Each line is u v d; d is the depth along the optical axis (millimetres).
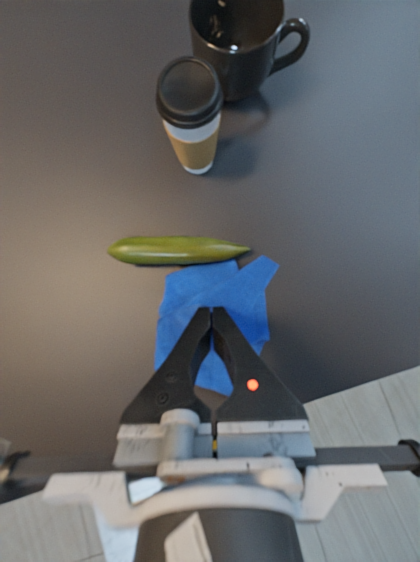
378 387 915
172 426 85
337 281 278
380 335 269
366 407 906
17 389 272
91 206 299
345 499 868
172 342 262
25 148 312
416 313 271
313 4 329
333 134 303
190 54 324
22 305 285
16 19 339
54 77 325
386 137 300
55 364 274
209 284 273
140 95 318
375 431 895
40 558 870
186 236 264
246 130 307
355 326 271
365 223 287
